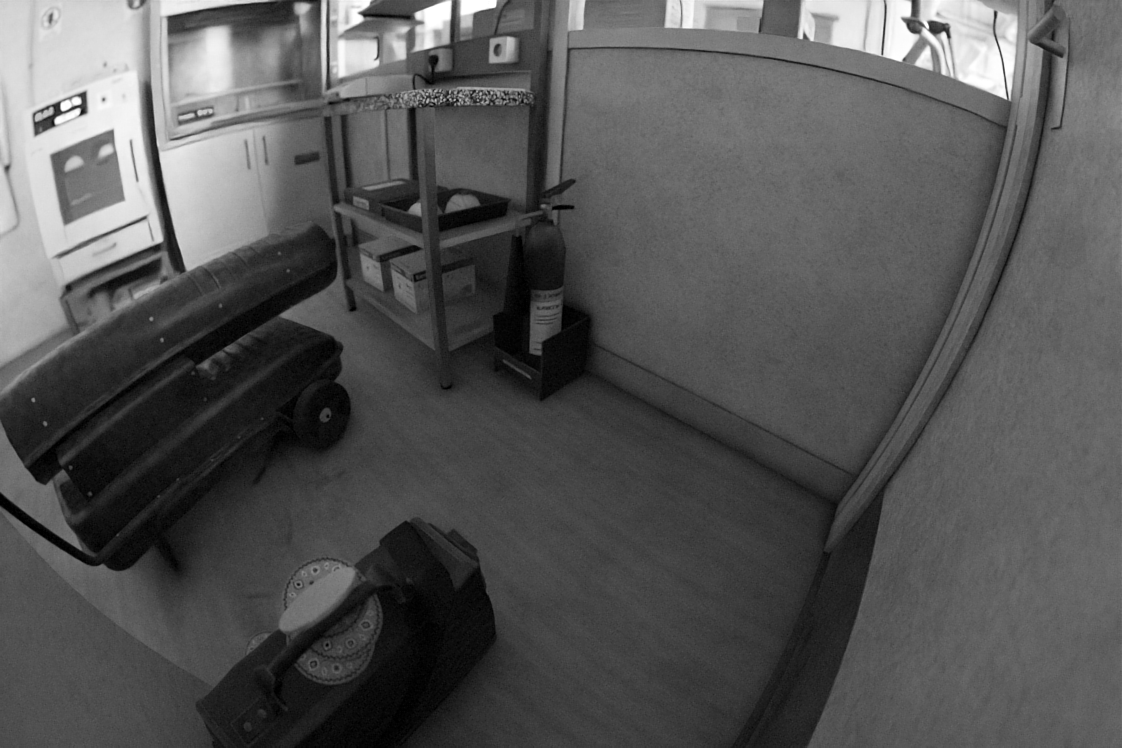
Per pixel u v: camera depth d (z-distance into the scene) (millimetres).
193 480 597
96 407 431
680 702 520
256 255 793
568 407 1152
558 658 589
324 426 927
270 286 815
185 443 586
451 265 1277
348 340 1363
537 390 1156
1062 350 199
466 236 1018
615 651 603
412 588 393
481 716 491
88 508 378
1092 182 156
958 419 413
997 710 95
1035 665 89
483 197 1221
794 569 730
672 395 1118
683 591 703
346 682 294
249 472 832
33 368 335
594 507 872
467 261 1317
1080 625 71
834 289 733
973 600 198
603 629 638
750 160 748
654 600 688
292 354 840
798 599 670
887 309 667
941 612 236
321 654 300
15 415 275
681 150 839
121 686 147
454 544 467
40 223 733
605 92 894
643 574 736
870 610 393
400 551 424
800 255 757
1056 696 57
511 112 1109
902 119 513
